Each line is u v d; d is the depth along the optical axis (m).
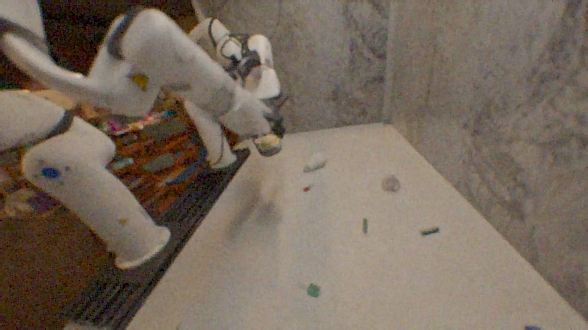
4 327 1.173
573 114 0.255
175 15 5.343
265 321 0.334
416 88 0.699
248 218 0.579
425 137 0.665
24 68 0.211
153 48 0.204
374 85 0.983
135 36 0.202
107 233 0.393
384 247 0.414
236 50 0.564
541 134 0.298
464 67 0.451
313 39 0.915
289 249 0.455
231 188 0.751
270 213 0.580
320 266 0.404
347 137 0.979
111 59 0.236
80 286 1.350
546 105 0.287
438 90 0.564
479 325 0.277
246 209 0.619
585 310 0.257
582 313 0.261
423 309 0.307
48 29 4.386
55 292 1.342
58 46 5.442
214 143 0.790
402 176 0.617
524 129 0.324
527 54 0.308
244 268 0.433
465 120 0.464
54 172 0.311
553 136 0.281
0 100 0.289
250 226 0.547
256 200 0.651
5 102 0.293
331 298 0.346
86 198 0.352
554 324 0.261
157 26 0.202
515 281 0.314
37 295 1.346
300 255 0.436
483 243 0.380
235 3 0.882
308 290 0.364
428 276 0.348
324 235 0.472
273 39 0.939
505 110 0.356
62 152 0.315
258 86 0.510
